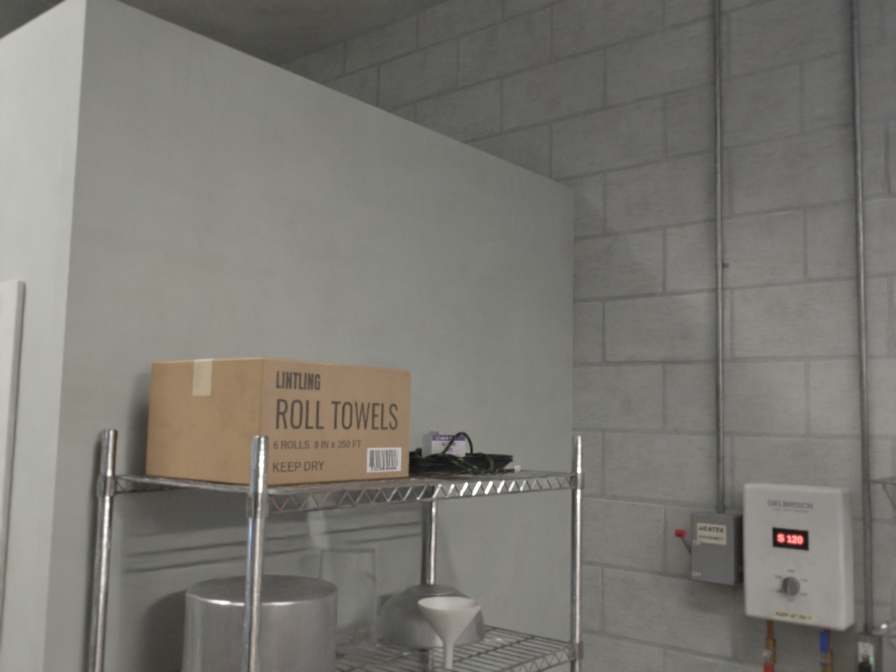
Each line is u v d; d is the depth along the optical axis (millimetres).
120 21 1596
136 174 1607
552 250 2687
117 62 1588
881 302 2187
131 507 1570
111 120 1574
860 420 2180
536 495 2561
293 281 1885
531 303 2586
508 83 3014
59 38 1600
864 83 2260
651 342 2582
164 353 1635
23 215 1631
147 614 1585
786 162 2371
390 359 2108
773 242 2375
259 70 1839
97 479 1499
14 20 3215
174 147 1672
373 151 2095
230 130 1774
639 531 2553
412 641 1805
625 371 2630
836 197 2279
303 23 3442
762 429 2351
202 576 1677
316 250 1940
